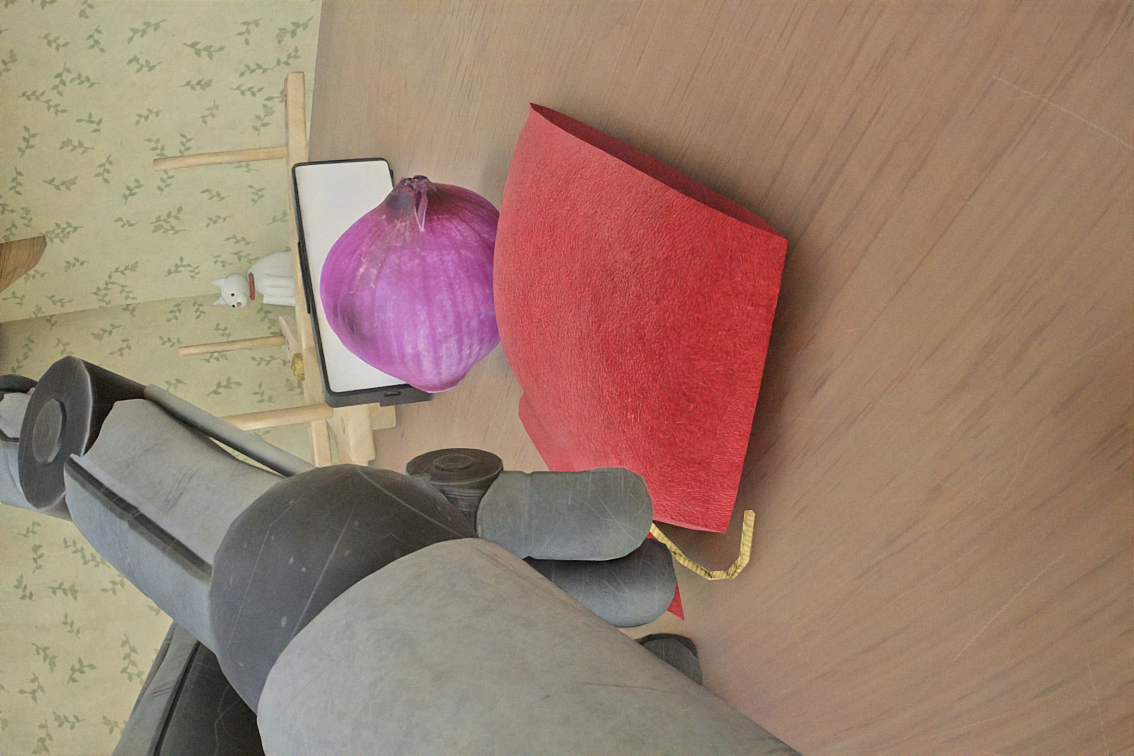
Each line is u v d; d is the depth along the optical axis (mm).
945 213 126
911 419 139
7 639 672
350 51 575
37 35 604
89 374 74
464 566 53
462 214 269
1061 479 111
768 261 154
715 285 161
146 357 910
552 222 205
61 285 871
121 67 682
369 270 258
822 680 169
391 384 410
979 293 122
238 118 793
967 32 114
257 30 716
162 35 675
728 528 198
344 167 467
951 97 121
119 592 748
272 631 52
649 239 174
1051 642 113
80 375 75
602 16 222
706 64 181
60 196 770
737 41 169
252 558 55
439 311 261
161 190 827
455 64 347
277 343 780
